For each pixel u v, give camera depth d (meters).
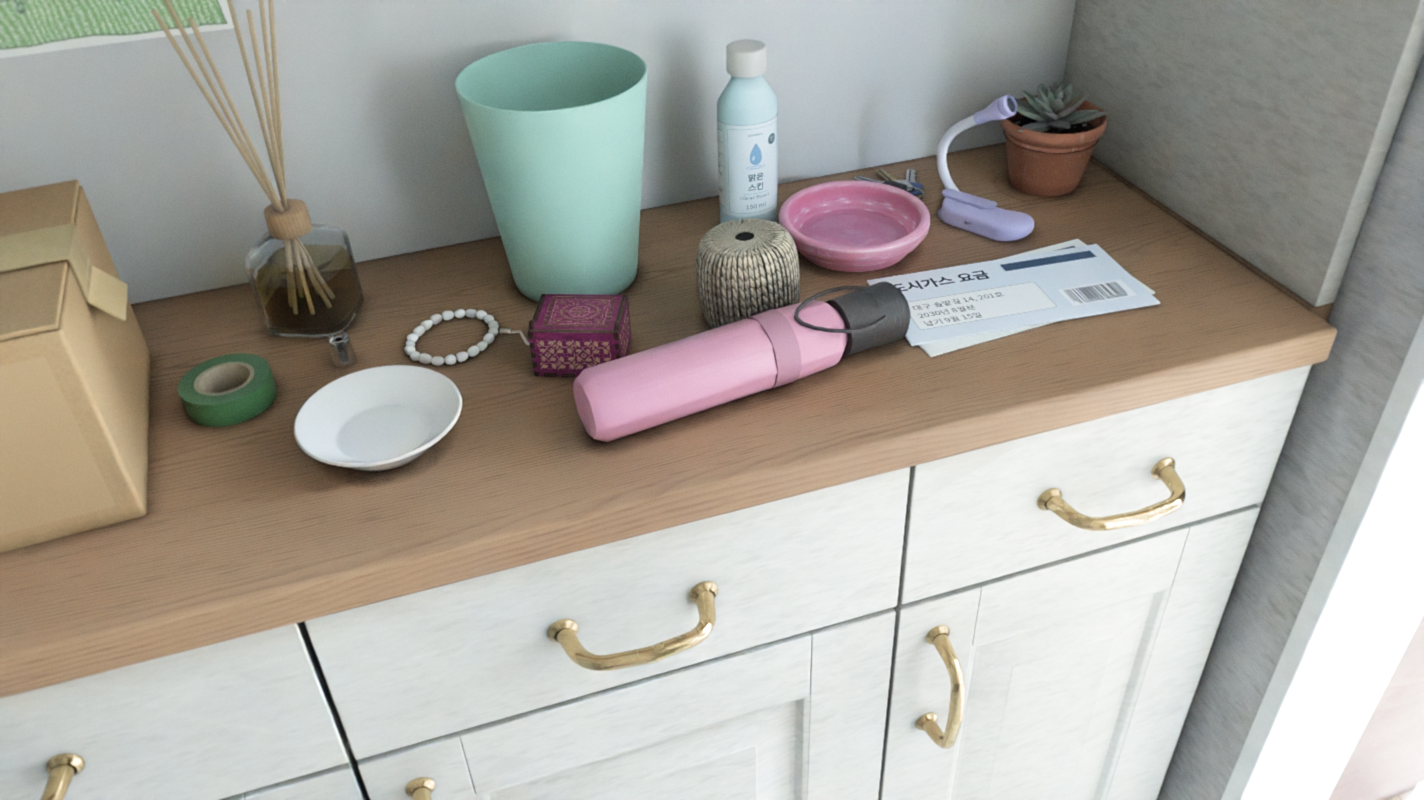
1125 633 0.983
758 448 0.727
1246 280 0.868
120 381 0.721
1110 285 0.864
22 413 0.630
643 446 0.733
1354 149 0.770
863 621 0.847
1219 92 0.879
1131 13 0.957
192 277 0.912
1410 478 0.843
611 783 0.867
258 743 0.718
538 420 0.760
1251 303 0.842
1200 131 0.909
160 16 0.794
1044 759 1.059
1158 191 0.975
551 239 0.828
